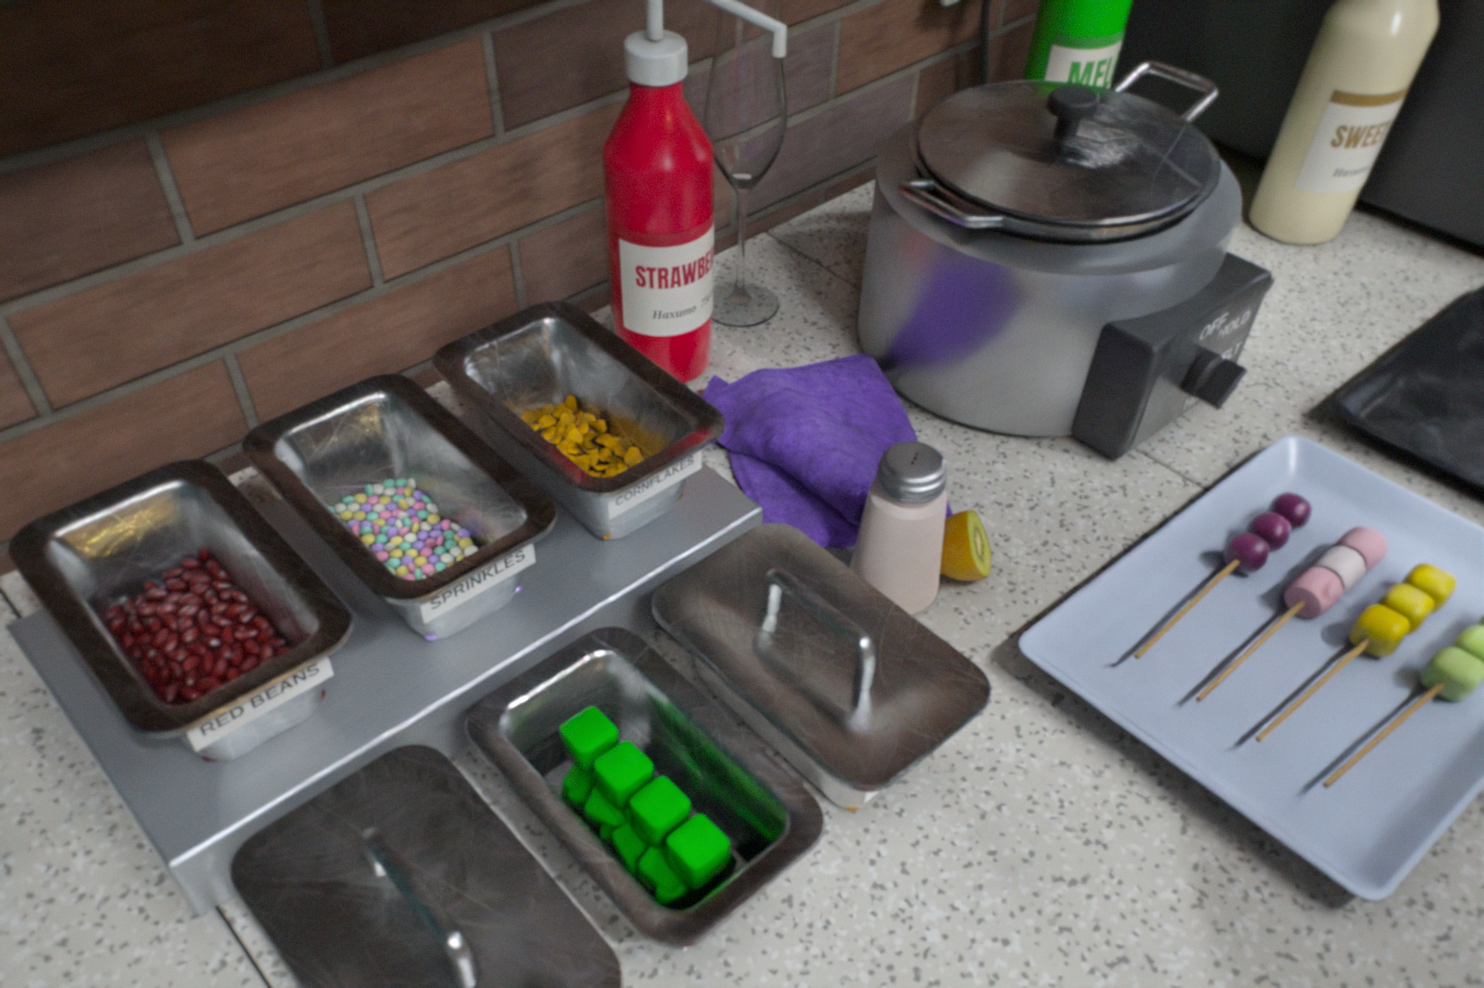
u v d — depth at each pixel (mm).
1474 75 976
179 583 673
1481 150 995
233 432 844
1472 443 870
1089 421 851
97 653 577
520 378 784
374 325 872
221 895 608
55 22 643
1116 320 804
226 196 749
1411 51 943
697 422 707
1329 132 988
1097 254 788
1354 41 944
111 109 681
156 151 708
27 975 588
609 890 548
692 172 792
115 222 714
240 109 726
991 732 693
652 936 533
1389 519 811
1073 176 801
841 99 1076
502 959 524
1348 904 625
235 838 591
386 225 834
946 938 605
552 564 712
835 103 1073
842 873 629
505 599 679
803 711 616
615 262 847
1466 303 960
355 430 720
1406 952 608
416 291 880
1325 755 682
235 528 640
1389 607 734
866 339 927
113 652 578
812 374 885
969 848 641
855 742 603
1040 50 1061
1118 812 658
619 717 673
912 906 617
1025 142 828
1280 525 774
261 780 605
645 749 666
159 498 660
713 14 926
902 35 1085
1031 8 1191
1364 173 1017
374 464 740
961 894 622
